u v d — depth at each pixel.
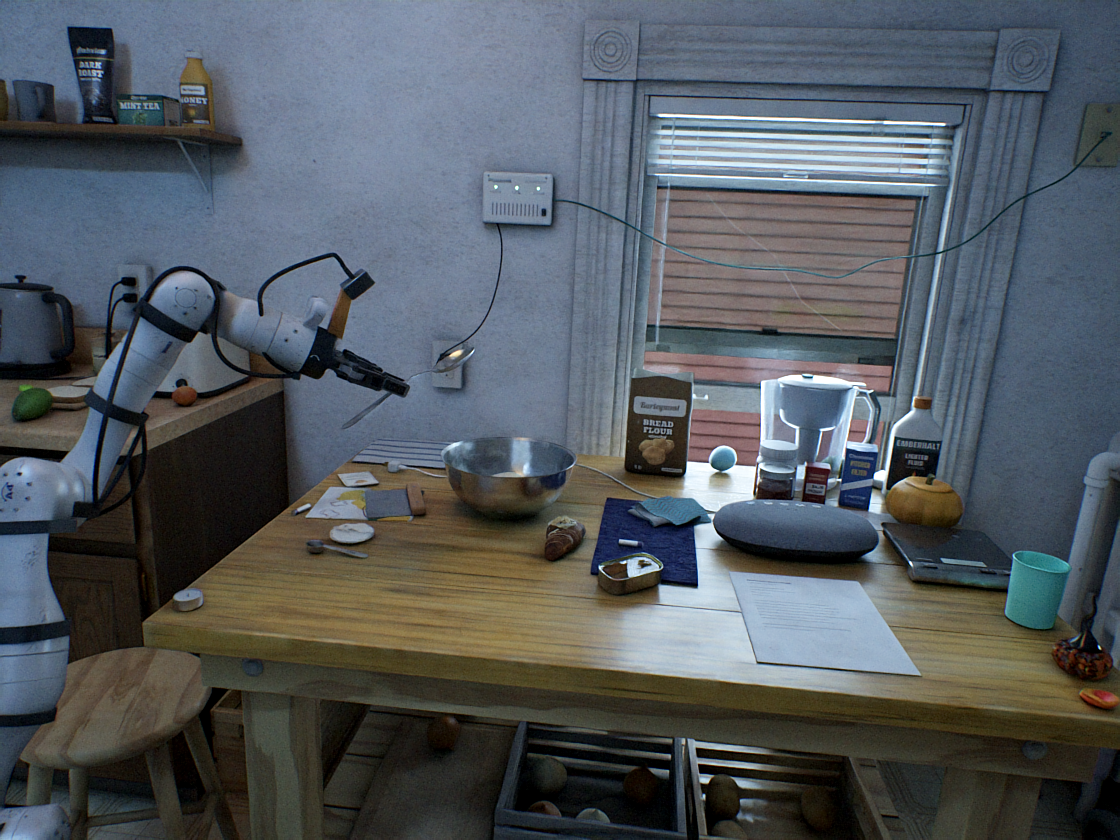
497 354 1.966
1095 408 1.836
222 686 1.123
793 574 1.296
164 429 1.534
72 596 1.559
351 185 1.901
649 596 1.194
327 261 1.955
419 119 1.844
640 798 1.509
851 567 1.334
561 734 1.627
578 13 1.747
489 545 1.356
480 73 1.803
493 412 2.006
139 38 1.869
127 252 2.008
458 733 1.649
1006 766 1.015
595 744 1.622
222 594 1.139
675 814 1.387
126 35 1.871
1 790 0.908
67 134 1.824
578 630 1.083
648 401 1.743
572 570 1.272
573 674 0.997
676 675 0.984
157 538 1.537
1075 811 1.837
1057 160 1.713
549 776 1.531
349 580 1.201
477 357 1.974
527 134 1.825
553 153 1.829
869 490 1.613
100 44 1.813
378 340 1.992
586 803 1.531
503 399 1.994
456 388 2.001
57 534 1.524
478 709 1.084
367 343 1.997
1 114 1.848
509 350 1.960
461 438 2.034
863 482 1.614
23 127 1.762
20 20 1.890
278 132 1.888
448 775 1.575
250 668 1.101
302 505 1.503
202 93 1.777
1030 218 1.749
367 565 1.256
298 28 1.823
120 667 1.383
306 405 2.059
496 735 1.705
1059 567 1.159
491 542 1.369
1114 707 0.958
